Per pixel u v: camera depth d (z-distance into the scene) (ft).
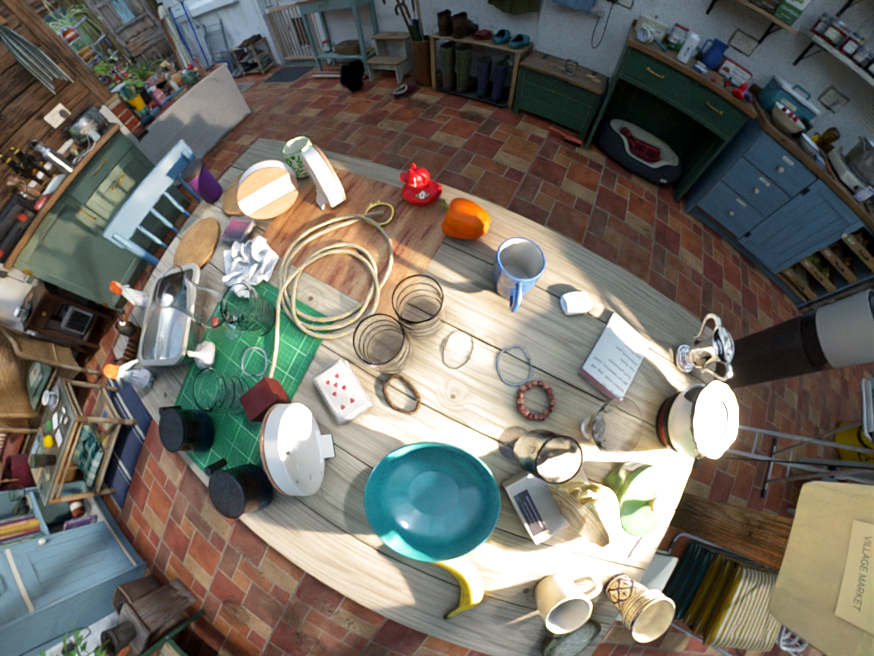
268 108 6.605
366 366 1.662
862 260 2.392
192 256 1.896
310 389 1.616
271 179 1.694
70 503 2.406
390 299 1.783
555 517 1.268
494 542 1.335
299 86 6.955
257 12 5.485
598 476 1.439
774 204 3.265
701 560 2.519
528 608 1.164
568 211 5.008
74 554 1.731
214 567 2.906
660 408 1.533
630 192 5.254
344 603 2.924
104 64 2.992
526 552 1.305
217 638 2.362
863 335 1.123
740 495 3.183
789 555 0.683
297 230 1.963
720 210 4.371
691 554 2.815
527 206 5.021
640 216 5.047
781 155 2.535
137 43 5.402
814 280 3.910
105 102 2.706
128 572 2.264
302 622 2.722
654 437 1.491
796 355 1.914
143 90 4.012
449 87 6.183
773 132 2.373
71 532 1.935
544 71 4.503
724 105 2.747
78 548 1.854
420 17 4.715
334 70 7.197
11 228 1.657
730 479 3.323
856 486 0.539
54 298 2.793
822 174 2.163
